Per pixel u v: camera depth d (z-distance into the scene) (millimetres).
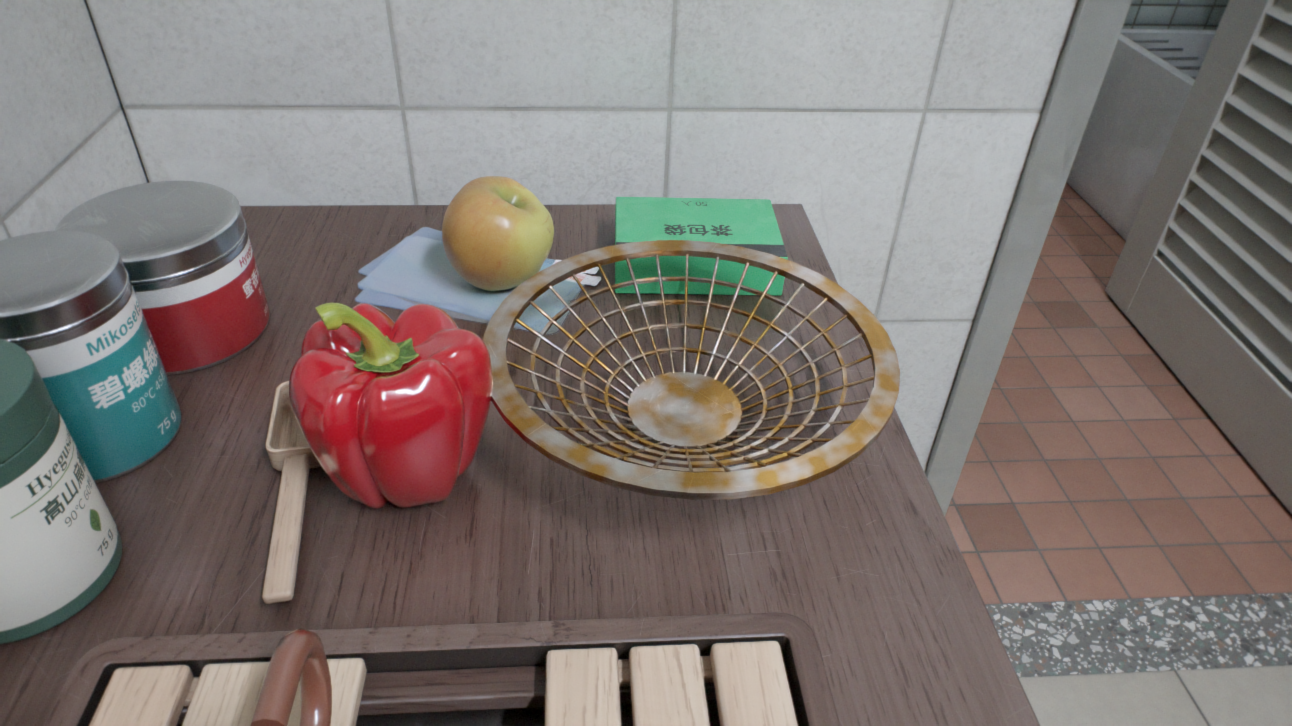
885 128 681
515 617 367
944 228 741
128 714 273
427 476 386
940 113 677
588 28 618
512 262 525
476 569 386
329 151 661
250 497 416
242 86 627
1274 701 1174
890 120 677
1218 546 1390
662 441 445
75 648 349
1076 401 1669
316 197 684
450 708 297
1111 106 2215
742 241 565
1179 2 2251
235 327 493
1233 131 1590
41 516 331
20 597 338
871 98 665
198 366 488
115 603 366
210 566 383
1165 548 1382
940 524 416
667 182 698
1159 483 1499
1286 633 1262
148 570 380
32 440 322
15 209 509
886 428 470
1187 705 1165
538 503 419
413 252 599
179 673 284
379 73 628
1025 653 1221
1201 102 1658
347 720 274
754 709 281
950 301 789
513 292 473
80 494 350
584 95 648
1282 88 1475
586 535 404
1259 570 1353
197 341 480
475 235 513
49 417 333
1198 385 1664
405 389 357
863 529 412
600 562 392
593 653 295
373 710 294
